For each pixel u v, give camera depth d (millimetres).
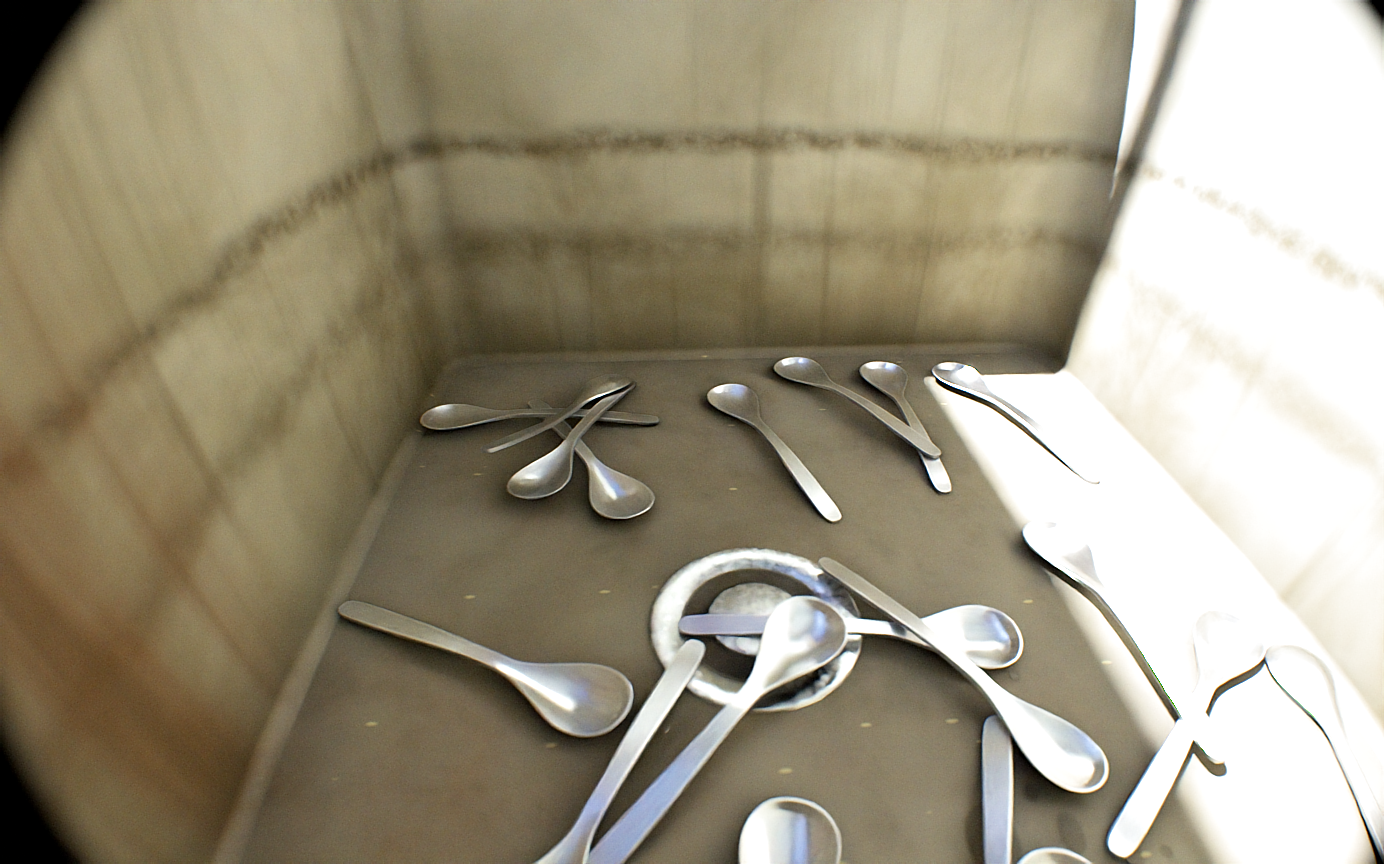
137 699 177
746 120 410
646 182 426
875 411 413
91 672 161
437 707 254
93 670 162
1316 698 248
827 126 416
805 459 391
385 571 312
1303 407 288
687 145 416
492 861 207
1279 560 299
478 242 438
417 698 256
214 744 207
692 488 367
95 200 174
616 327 479
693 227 444
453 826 216
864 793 229
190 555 209
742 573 315
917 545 333
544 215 432
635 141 412
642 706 249
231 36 238
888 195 443
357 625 285
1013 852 211
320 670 264
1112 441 412
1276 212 299
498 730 247
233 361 241
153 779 177
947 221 456
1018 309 497
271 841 206
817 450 399
